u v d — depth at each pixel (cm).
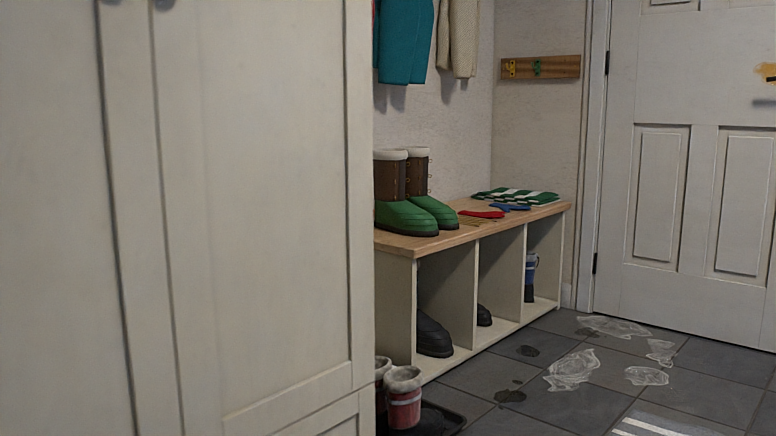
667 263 220.4
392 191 182.6
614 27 219.4
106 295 79.9
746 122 194.5
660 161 216.1
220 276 93.7
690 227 212.0
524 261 218.5
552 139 243.3
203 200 88.7
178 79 83.1
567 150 239.6
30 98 69.5
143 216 81.8
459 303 198.8
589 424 158.3
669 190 215.4
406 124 217.1
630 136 221.8
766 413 161.2
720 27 195.3
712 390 175.5
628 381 182.7
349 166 111.6
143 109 79.8
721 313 208.8
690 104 205.7
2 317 70.1
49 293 74.0
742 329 204.7
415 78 200.6
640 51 214.5
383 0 191.3
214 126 89.4
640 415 161.0
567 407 167.6
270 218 99.9
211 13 86.5
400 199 183.5
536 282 252.3
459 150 245.2
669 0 205.2
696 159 207.2
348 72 108.2
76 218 75.5
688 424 155.1
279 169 100.0
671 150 212.8
